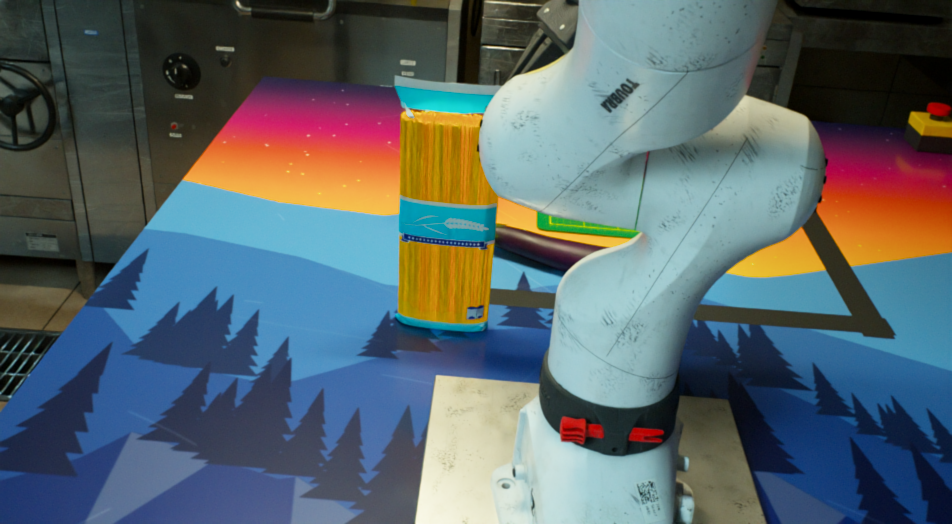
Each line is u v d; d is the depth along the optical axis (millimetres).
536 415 807
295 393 975
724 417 971
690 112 538
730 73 513
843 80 3127
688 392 1024
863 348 1127
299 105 1715
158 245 1227
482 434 921
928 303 1233
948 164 1680
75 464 861
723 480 886
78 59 2236
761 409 1006
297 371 1009
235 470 869
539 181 665
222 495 840
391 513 835
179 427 916
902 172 1631
